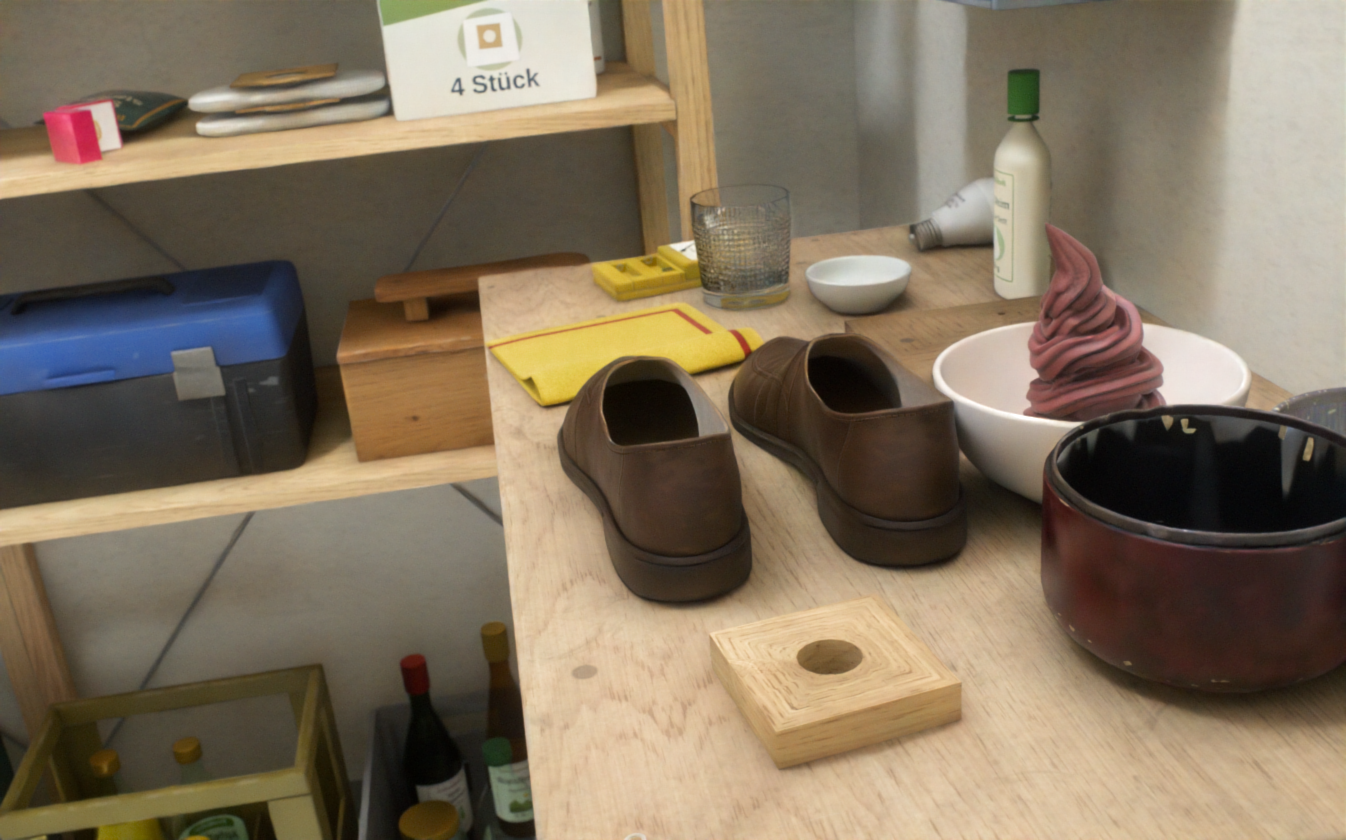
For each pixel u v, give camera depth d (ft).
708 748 1.730
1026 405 2.538
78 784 5.451
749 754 1.711
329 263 5.343
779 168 5.523
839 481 2.180
